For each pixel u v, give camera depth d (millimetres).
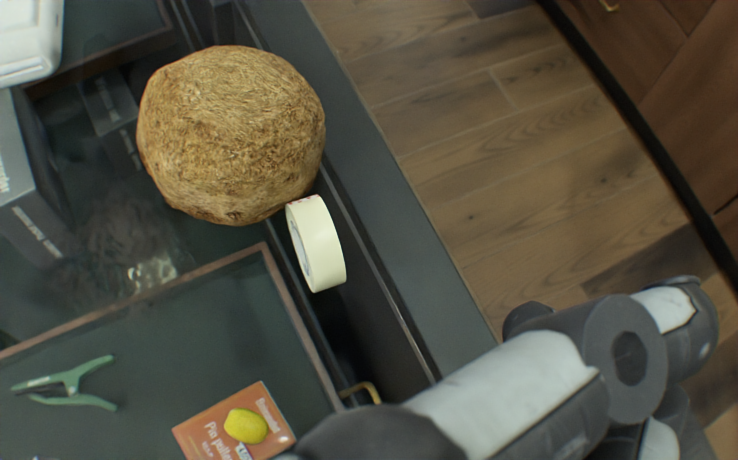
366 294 513
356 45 1663
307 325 864
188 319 615
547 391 113
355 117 449
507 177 1535
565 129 1613
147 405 576
